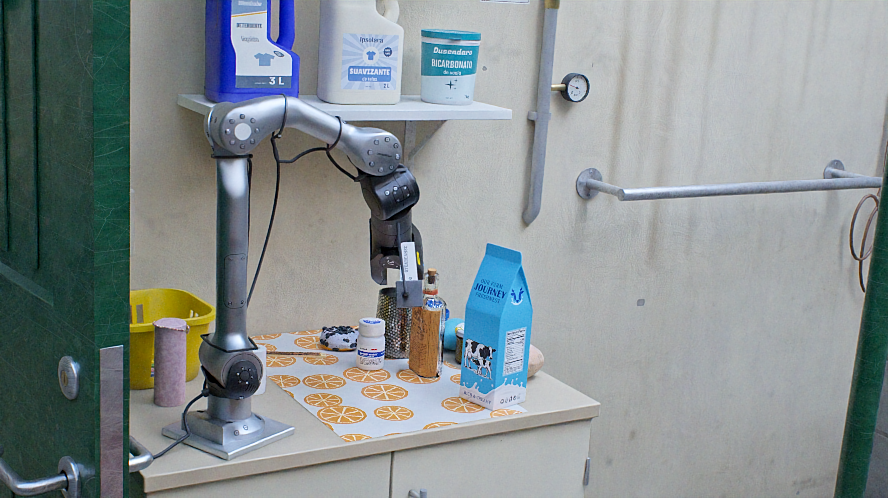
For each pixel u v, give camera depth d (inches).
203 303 79.24
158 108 80.46
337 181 88.69
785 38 108.65
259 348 76.42
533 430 77.04
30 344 53.83
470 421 74.15
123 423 50.01
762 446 120.45
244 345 67.32
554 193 99.36
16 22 53.04
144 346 74.54
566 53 96.55
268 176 85.78
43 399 53.31
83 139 47.04
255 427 68.59
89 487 50.26
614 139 101.27
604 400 107.80
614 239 103.91
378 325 81.43
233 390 66.51
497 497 76.82
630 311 106.86
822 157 114.89
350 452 69.60
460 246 95.76
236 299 66.90
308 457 68.21
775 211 113.34
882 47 115.50
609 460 109.89
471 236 96.08
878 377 64.49
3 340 56.48
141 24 78.52
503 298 74.70
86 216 47.59
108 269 47.98
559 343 103.52
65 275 49.86
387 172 69.15
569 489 79.90
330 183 88.43
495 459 75.98
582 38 97.01
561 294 102.34
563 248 101.25
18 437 56.29
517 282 75.29
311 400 75.83
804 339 119.86
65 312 50.28
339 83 80.40
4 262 57.35
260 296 87.71
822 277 119.02
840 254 119.59
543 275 100.84
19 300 54.32
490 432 74.63
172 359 72.52
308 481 69.16
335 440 69.79
